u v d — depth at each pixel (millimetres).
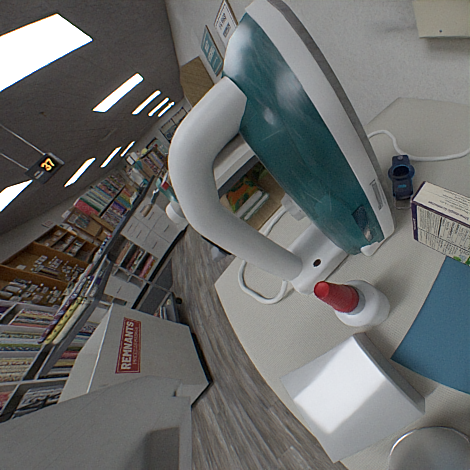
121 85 1130
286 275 160
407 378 103
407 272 174
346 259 201
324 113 99
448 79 355
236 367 681
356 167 123
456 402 73
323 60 90
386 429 56
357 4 312
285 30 73
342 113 105
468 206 127
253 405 488
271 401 524
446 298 144
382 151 318
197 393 424
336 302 83
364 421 63
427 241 176
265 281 203
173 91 4305
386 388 81
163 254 1556
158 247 1485
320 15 381
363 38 389
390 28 331
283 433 370
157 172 2729
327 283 80
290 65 82
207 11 547
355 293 100
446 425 59
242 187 979
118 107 1489
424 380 98
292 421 434
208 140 76
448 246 154
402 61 388
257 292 194
